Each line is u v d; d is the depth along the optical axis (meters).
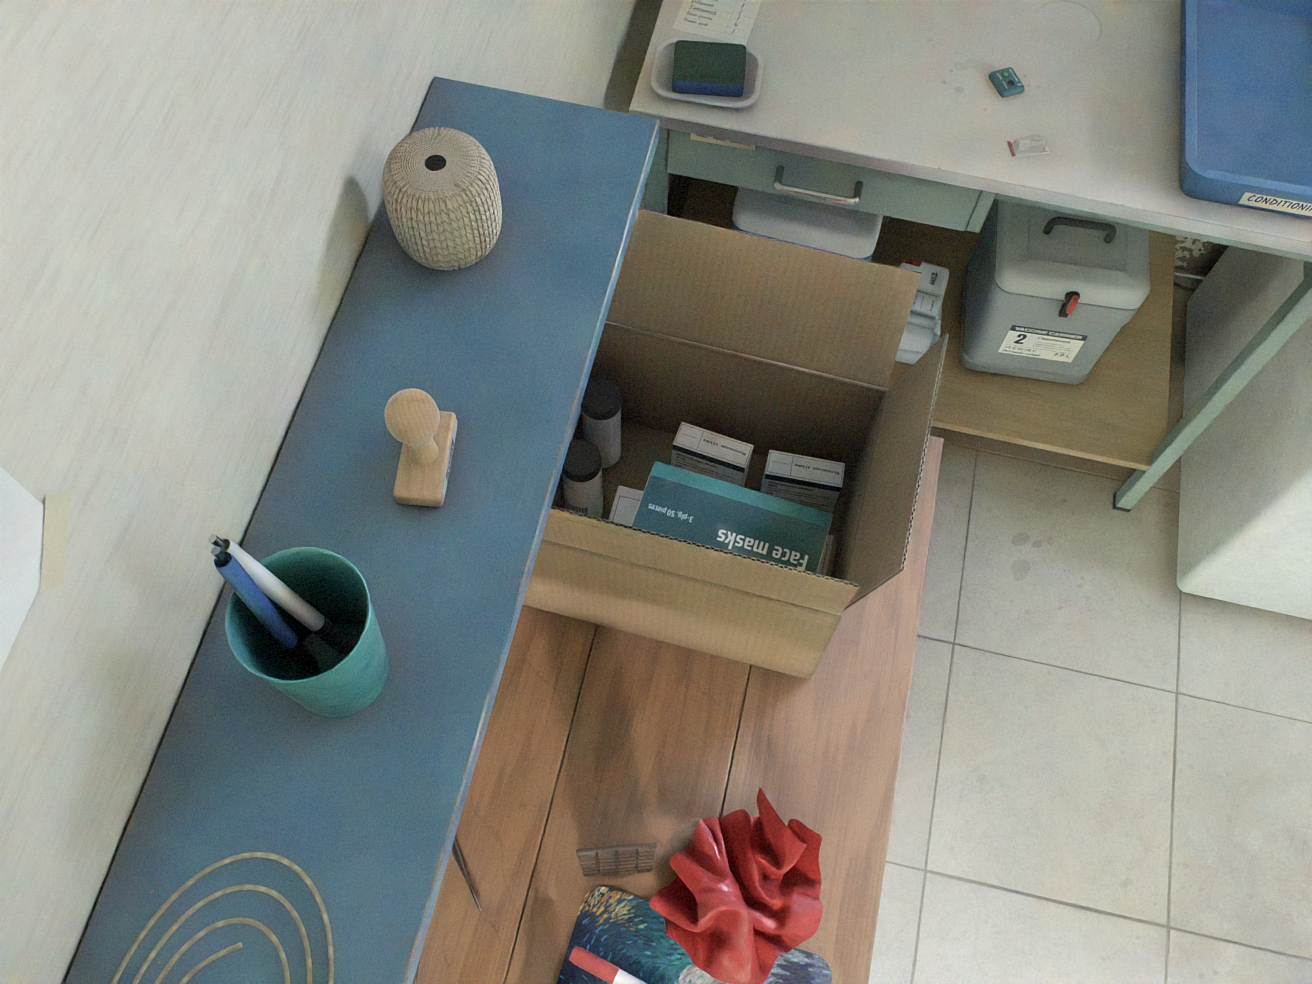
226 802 0.635
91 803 0.589
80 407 0.506
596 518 0.935
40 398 0.477
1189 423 1.889
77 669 0.549
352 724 0.656
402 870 0.623
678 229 1.085
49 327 0.473
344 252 0.767
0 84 0.414
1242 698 2.037
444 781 0.644
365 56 0.732
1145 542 2.158
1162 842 1.929
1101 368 2.112
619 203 0.816
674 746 1.182
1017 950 1.851
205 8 0.537
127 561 0.574
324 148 0.701
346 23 0.693
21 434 0.469
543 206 0.812
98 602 0.555
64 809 0.564
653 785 1.165
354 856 0.626
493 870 1.126
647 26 1.753
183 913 0.611
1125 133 1.517
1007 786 1.960
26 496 0.479
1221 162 1.497
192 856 0.623
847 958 1.102
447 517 0.711
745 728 1.192
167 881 0.617
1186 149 1.433
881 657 1.229
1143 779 1.972
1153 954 1.854
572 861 1.132
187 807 0.634
